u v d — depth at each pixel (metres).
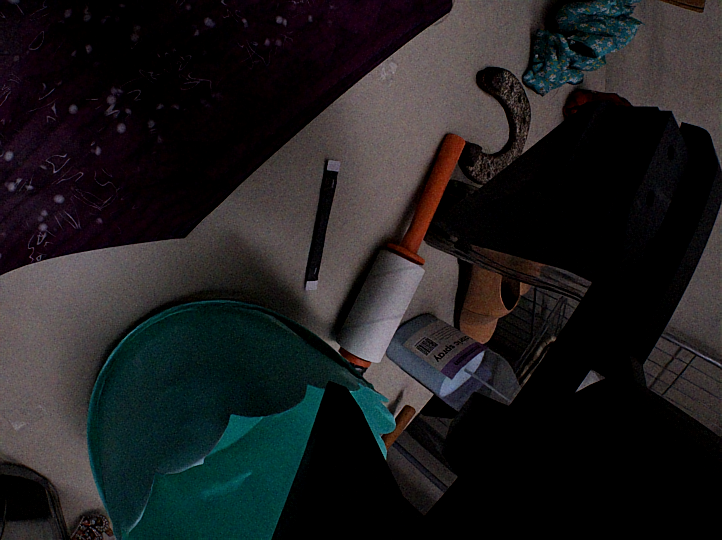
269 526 0.250
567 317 1.343
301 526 0.083
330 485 0.102
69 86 0.130
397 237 0.363
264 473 0.288
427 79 0.303
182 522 0.225
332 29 0.209
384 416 0.245
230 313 0.230
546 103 0.480
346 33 0.217
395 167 0.320
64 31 0.116
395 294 0.319
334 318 0.346
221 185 0.209
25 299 0.159
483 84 0.346
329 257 0.309
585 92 0.512
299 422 0.307
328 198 0.274
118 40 0.137
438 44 0.294
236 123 0.196
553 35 0.360
